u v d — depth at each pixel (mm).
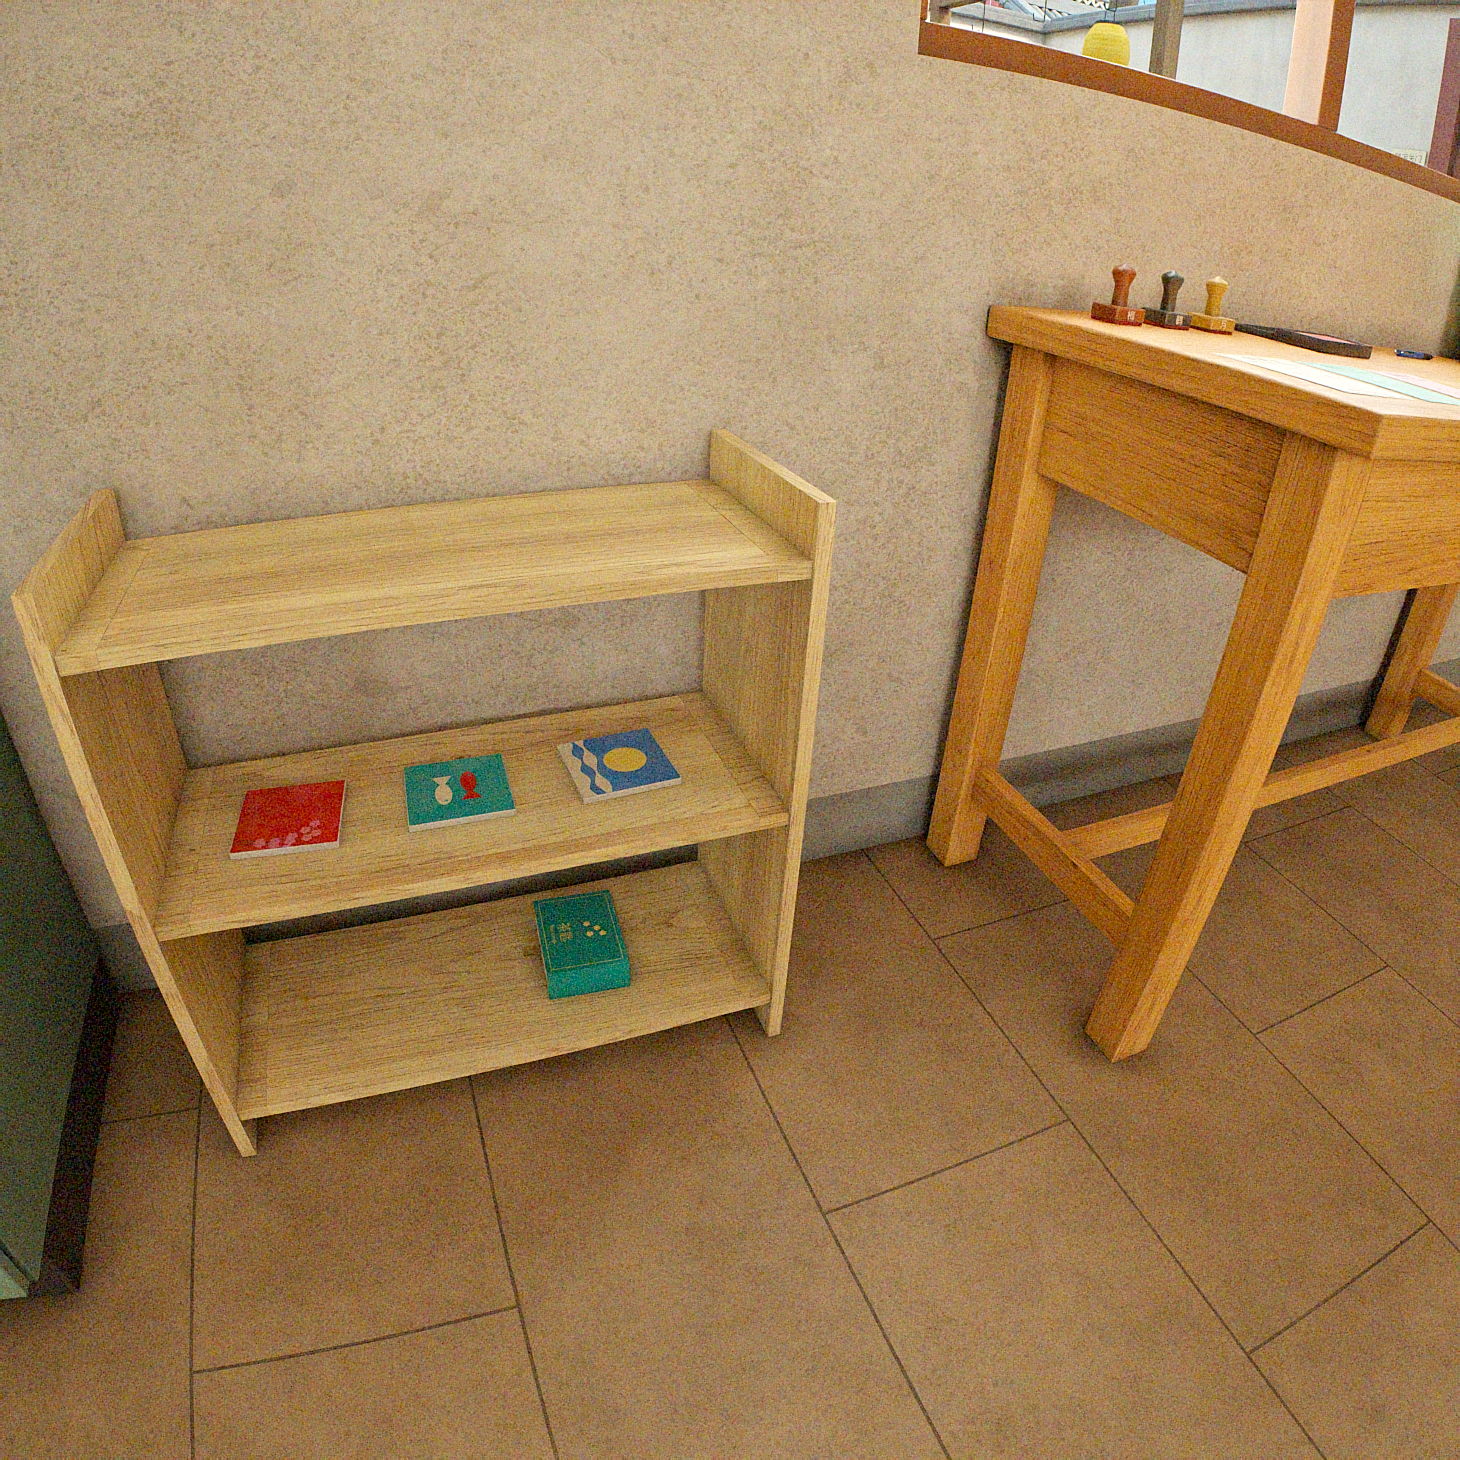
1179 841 851
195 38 592
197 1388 631
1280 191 1007
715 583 710
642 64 725
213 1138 852
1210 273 1035
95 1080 862
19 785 816
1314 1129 890
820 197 841
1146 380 769
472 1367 682
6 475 702
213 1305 699
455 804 837
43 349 666
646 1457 627
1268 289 1078
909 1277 770
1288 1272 747
